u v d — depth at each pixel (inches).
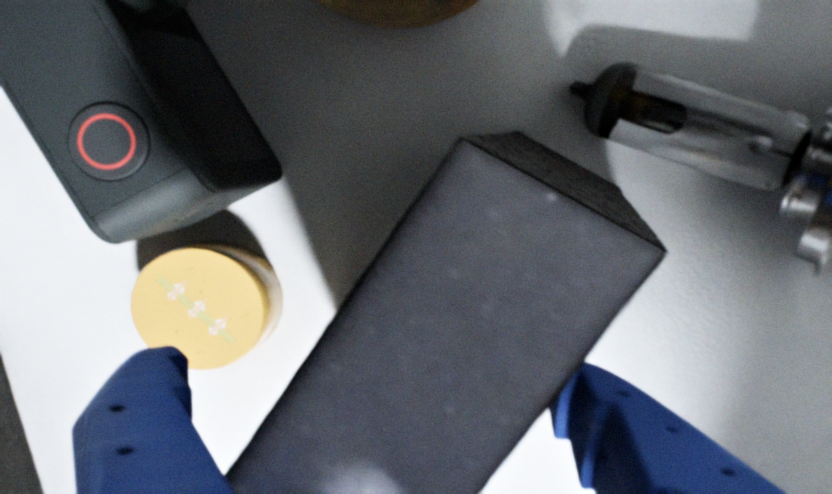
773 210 7.74
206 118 7.17
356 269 8.36
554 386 4.03
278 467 4.28
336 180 8.27
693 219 7.85
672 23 7.64
